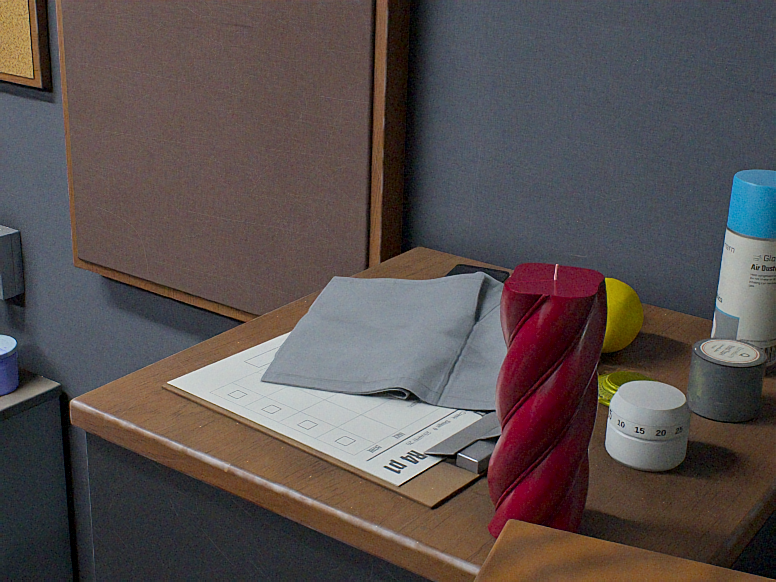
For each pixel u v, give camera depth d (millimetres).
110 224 1794
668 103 1284
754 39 1211
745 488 964
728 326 1162
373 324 1250
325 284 1572
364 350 1171
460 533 888
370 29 1417
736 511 930
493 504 903
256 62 1535
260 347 1187
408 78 1472
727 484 969
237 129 1587
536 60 1362
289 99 1520
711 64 1244
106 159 1758
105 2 1667
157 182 1707
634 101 1306
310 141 1519
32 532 2084
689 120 1275
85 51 1720
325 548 941
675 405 975
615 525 905
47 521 2107
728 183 1269
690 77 1261
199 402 1071
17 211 2012
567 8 1322
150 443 1022
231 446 1002
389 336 1208
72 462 2122
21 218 2011
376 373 1119
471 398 1088
